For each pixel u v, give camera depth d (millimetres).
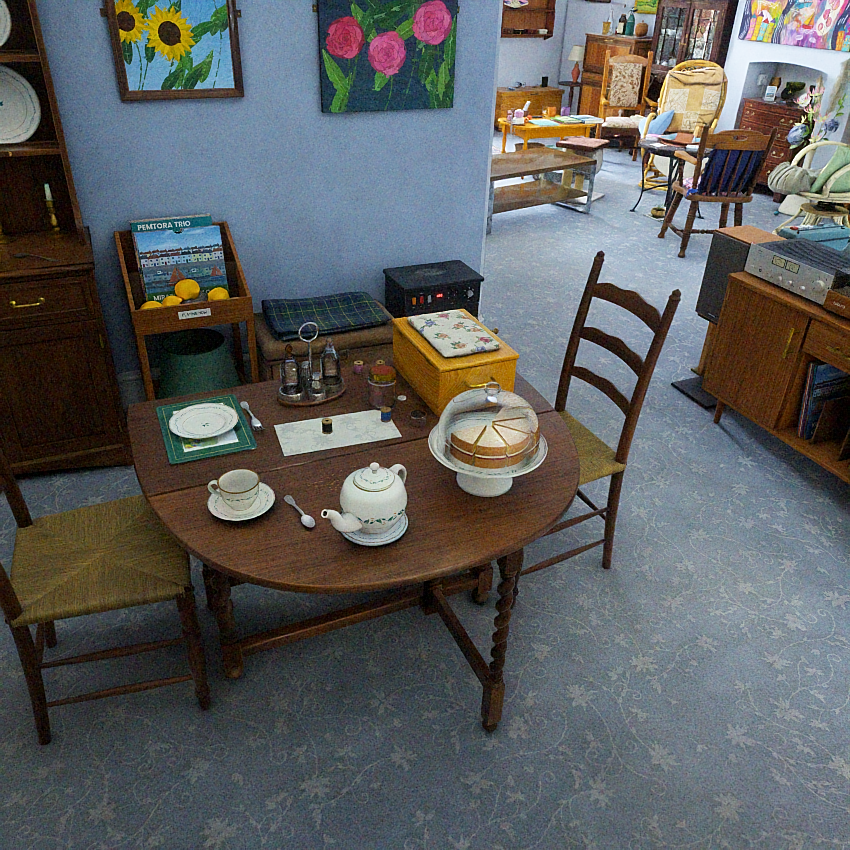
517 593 2353
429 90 3203
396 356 2173
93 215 2936
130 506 2063
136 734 1965
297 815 1789
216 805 1805
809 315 2785
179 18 2723
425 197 3468
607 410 3499
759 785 1887
